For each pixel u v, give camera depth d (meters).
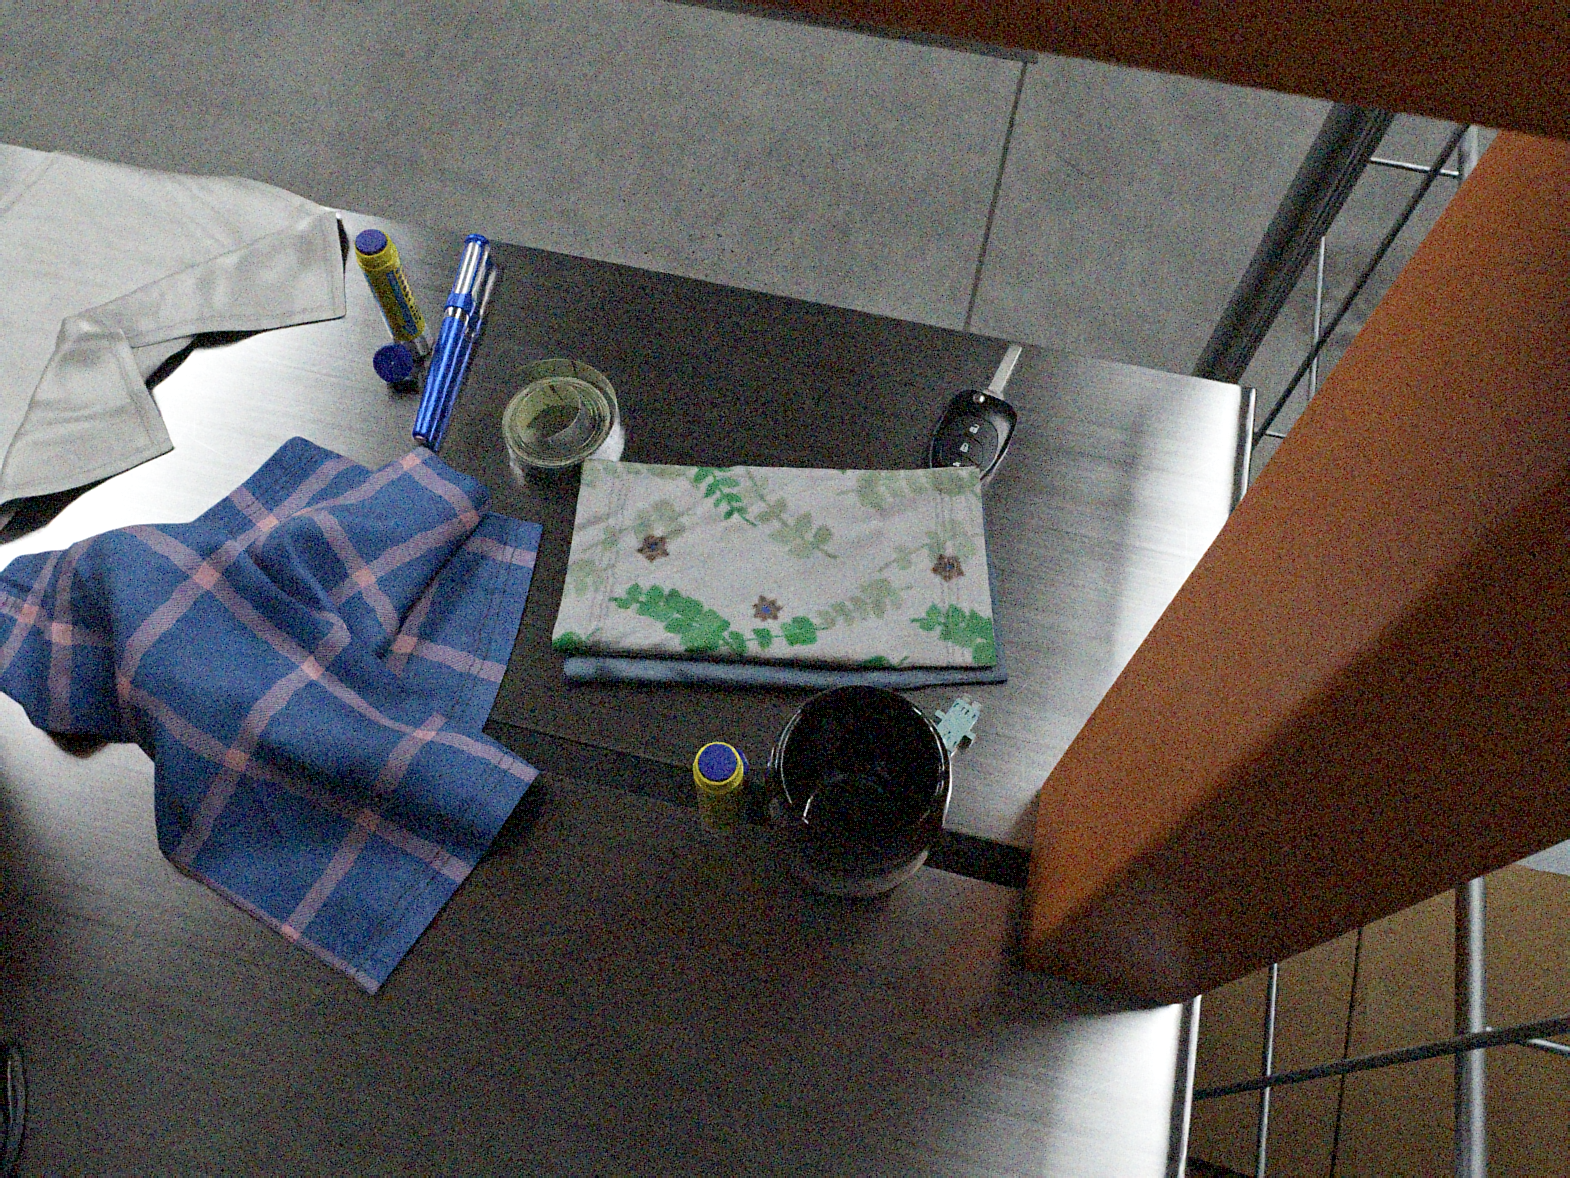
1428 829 0.274
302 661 0.550
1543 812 0.251
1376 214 1.758
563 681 0.583
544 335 0.673
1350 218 1.755
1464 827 0.268
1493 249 0.200
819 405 0.652
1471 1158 0.359
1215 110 1.850
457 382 0.660
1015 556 0.611
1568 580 0.178
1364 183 1.784
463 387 0.658
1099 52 0.121
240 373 0.663
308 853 0.543
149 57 1.914
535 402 0.640
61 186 0.721
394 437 0.644
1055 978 0.522
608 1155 0.493
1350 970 1.065
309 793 0.539
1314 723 0.242
